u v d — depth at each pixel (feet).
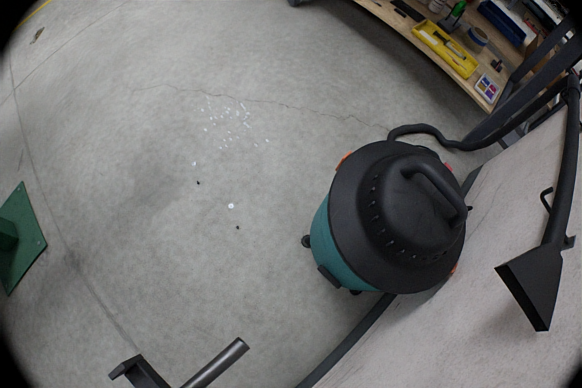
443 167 1.793
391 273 1.788
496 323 1.125
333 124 3.509
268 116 3.412
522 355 0.796
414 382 1.294
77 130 2.988
